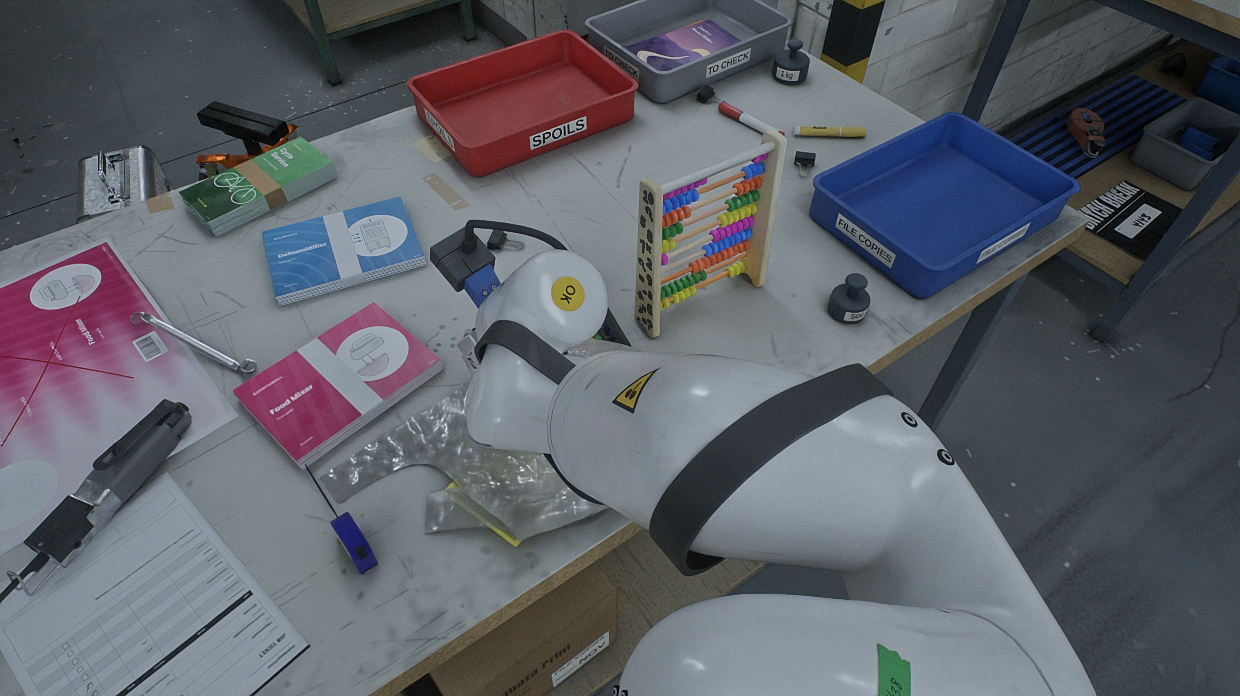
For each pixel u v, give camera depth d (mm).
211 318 1041
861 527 306
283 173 1200
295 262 1087
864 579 329
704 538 295
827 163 1272
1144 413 1984
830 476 296
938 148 1292
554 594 1193
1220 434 1942
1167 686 1545
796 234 1157
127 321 1032
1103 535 1760
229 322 1036
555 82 1423
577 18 3130
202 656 750
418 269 1104
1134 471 1871
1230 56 1601
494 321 597
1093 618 1635
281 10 3380
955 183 1232
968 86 2196
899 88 1981
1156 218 2148
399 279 1091
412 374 955
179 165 2650
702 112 1368
